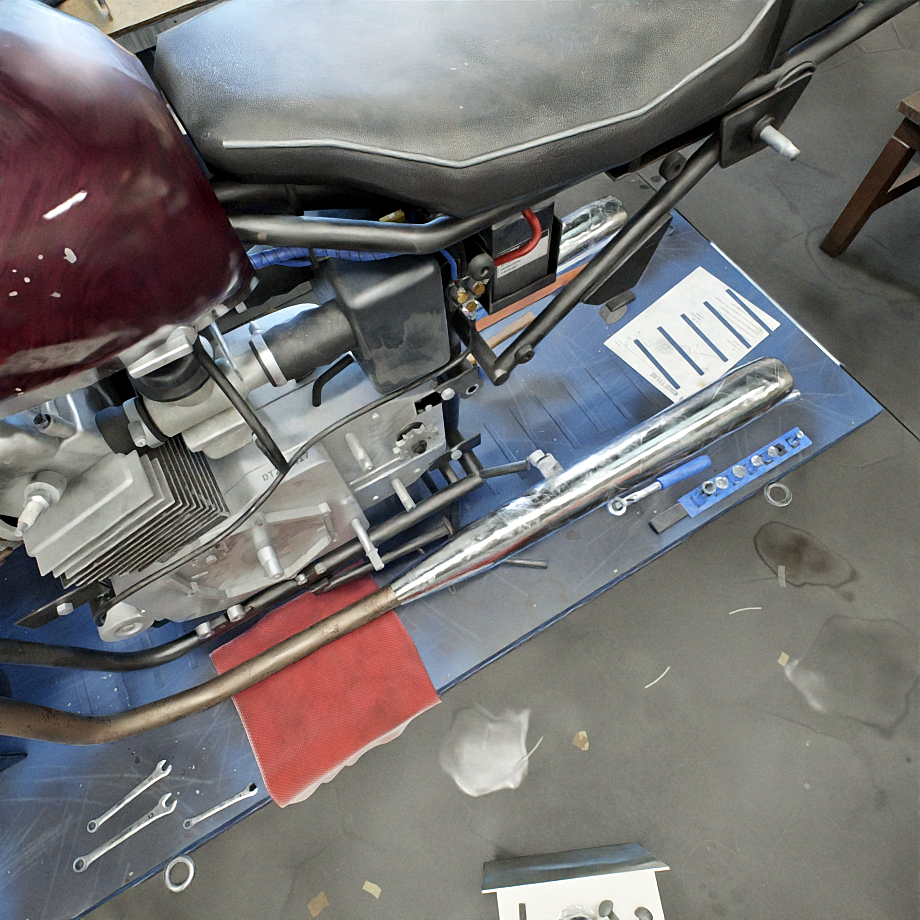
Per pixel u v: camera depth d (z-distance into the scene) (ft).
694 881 4.203
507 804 4.461
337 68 1.286
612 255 1.949
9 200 0.944
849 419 3.740
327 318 1.760
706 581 5.060
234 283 1.353
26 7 1.080
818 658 4.760
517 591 3.411
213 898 4.320
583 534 3.528
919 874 4.148
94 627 3.461
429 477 3.461
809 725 4.567
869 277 6.268
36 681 3.352
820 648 4.790
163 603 2.332
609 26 1.367
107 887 2.924
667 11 1.351
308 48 1.309
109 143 1.046
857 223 5.972
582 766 4.538
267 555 2.378
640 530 3.519
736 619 4.918
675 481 3.573
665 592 5.041
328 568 2.835
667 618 4.952
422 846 4.381
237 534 2.122
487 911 4.198
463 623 3.354
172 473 1.800
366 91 1.258
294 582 2.803
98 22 4.782
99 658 2.427
